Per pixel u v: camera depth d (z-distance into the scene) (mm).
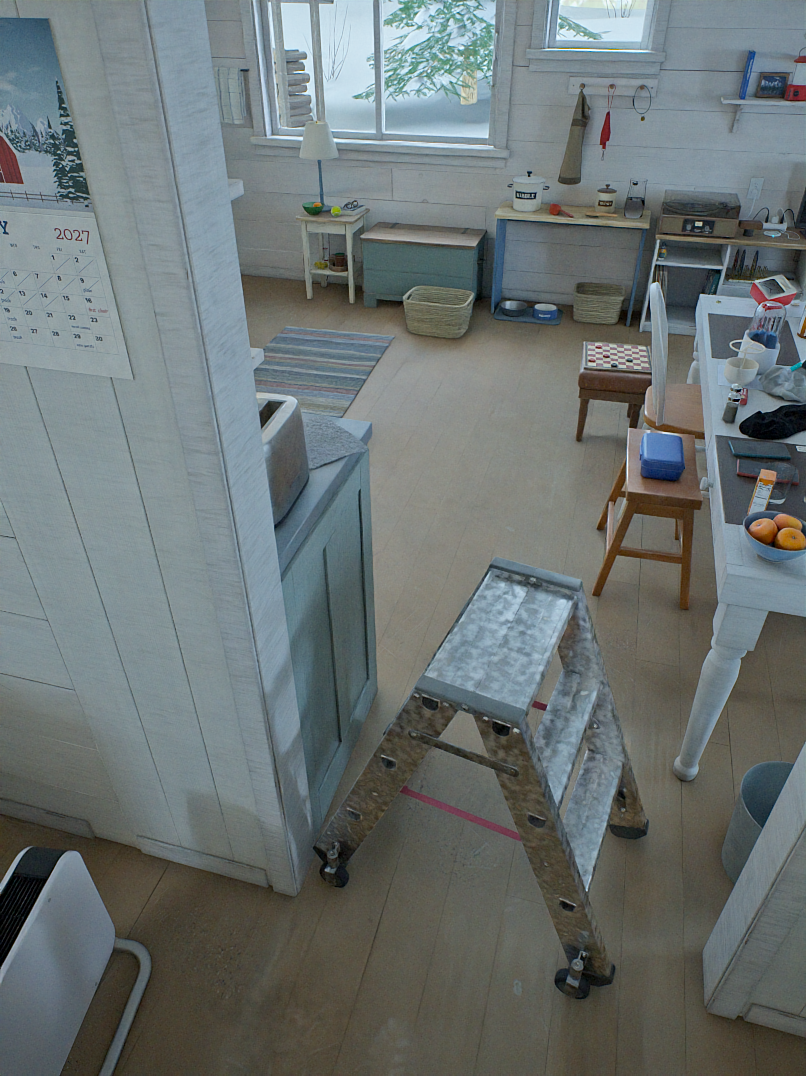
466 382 4198
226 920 1791
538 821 1447
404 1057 1564
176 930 1773
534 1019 1622
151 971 1699
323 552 1664
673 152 4529
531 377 4253
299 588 1557
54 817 1943
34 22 820
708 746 2202
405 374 4282
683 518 2511
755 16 4064
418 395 4065
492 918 1797
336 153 4863
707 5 4091
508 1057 1565
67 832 1975
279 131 5154
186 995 1659
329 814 2019
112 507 1232
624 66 4331
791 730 2250
